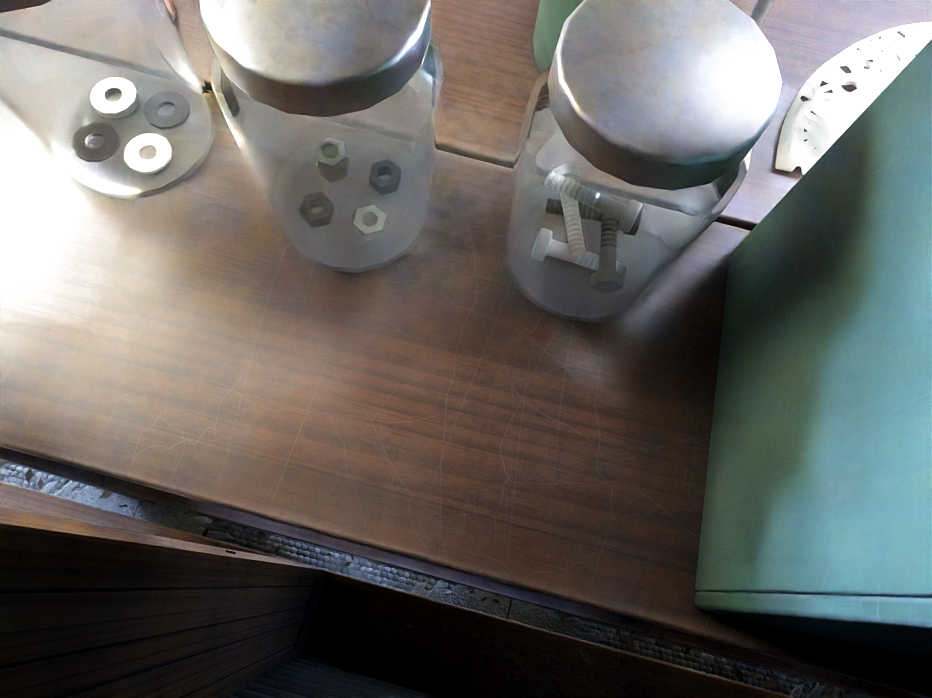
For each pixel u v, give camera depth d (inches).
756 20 12.86
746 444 10.50
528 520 11.41
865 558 7.02
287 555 31.46
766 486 9.54
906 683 10.97
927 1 15.81
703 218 13.79
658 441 11.99
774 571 8.78
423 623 29.27
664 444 11.98
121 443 11.37
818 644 11.08
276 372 11.94
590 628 31.32
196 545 15.86
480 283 12.75
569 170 12.55
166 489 11.21
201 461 11.36
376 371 12.06
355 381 11.98
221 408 11.67
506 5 14.94
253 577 17.22
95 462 11.24
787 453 9.16
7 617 7.18
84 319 12.02
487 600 31.41
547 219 13.28
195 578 12.83
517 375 12.21
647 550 11.38
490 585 26.01
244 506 11.18
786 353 9.87
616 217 12.17
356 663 28.59
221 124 13.49
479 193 13.37
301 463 11.46
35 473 31.89
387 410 11.85
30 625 7.66
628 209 11.94
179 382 11.77
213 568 13.76
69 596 8.35
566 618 31.39
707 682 29.26
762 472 9.75
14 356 11.72
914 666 11.07
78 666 9.07
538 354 12.37
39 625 7.85
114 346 11.90
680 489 11.75
